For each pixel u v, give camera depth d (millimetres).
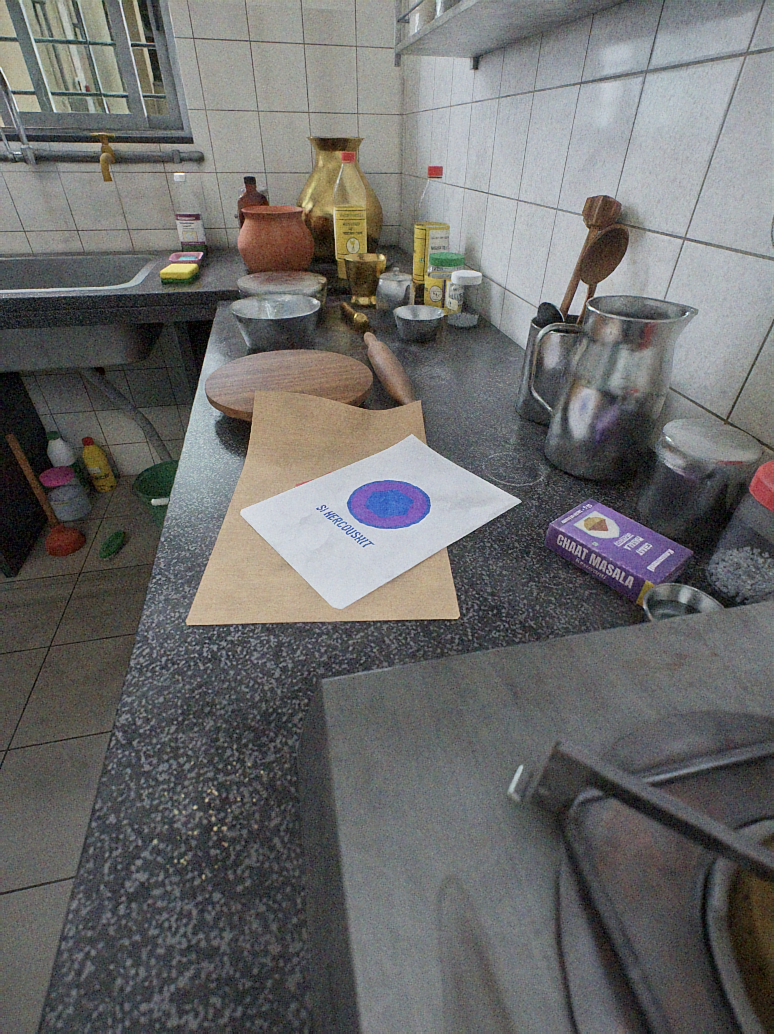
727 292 498
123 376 1817
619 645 274
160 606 409
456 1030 154
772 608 298
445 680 255
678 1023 156
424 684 253
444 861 191
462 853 193
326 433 623
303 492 539
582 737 231
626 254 634
